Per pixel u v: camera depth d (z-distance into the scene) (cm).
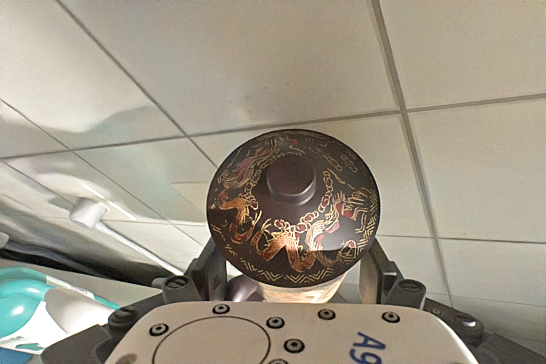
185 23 16.9
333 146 18.6
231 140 24.5
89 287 66.8
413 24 14.0
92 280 67.5
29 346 49.9
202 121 23.5
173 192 35.0
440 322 10.4
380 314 10.7
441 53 14.8
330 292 22.5
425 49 14.8
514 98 15.7
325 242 15.7
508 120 16.8
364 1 13.7
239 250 16.2
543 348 47.9
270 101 20.1
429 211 25.6
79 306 26.7
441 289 38.6
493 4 12.6
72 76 23.0
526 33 13.1
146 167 31.8
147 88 22.0
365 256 17.0
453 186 22.3
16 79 25.0
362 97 18.0
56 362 10.8
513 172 19.7
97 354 11.5
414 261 34.0
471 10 13.0
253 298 23.9
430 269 34.6
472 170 20.5
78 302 27.0
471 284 35.2
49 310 28.1
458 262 31.6
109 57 20.4
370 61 16.0
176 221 42.4
